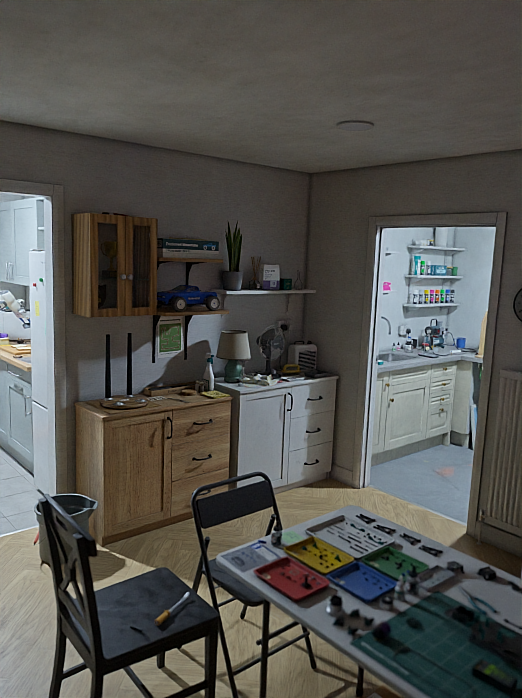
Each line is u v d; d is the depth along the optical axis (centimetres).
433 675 146.7
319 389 450.5
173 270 401.7
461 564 202.1
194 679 245.4
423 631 164.1
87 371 371.1
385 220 418.2
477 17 162.6
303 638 274.5
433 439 563.9
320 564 197.6
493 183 356.8
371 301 434.6
